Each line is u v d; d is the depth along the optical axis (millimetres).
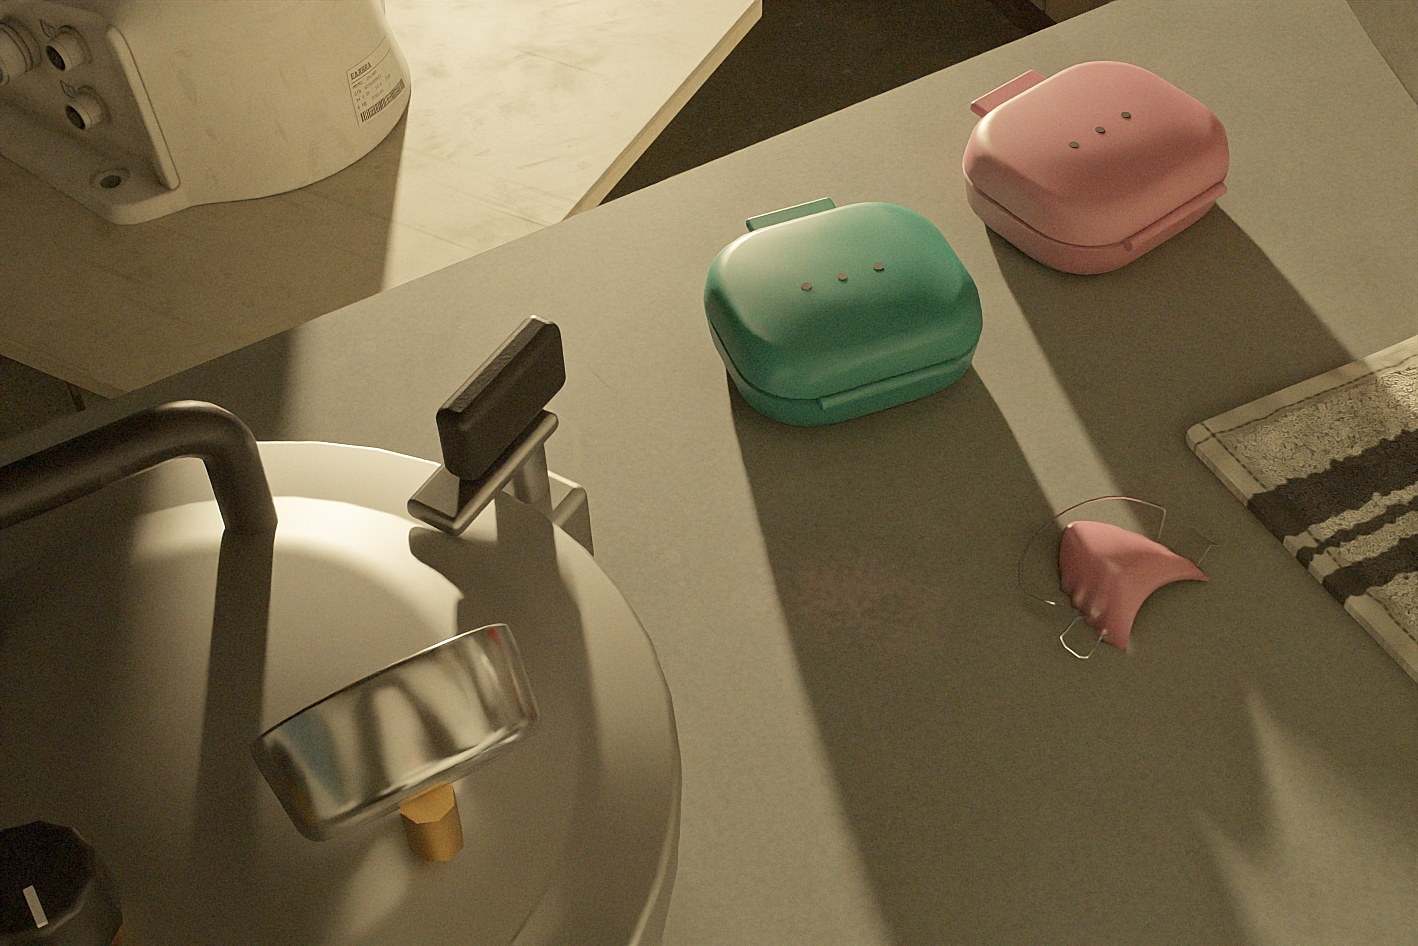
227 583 400
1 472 375
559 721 384
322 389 641
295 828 361
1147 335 645
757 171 706
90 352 797
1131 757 538
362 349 652
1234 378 631
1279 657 558
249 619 394
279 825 362
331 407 635
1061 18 2018
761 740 545
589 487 609
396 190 858
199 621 394
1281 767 534
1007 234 669
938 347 609
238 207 853
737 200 696
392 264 826
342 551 406
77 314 812
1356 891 509
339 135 860
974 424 621
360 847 359
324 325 660
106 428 382
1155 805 528
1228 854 517
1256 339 642
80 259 834
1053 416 622
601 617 404
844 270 625
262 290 818
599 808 373
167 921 350
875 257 628
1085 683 555
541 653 395
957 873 516
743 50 2185
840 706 552
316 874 355
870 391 607
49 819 364
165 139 831
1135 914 507
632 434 623
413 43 927
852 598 577
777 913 510
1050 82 684
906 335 605
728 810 531
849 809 530
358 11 854
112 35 798
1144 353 639
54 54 820
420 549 412
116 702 381
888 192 696
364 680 322
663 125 895
